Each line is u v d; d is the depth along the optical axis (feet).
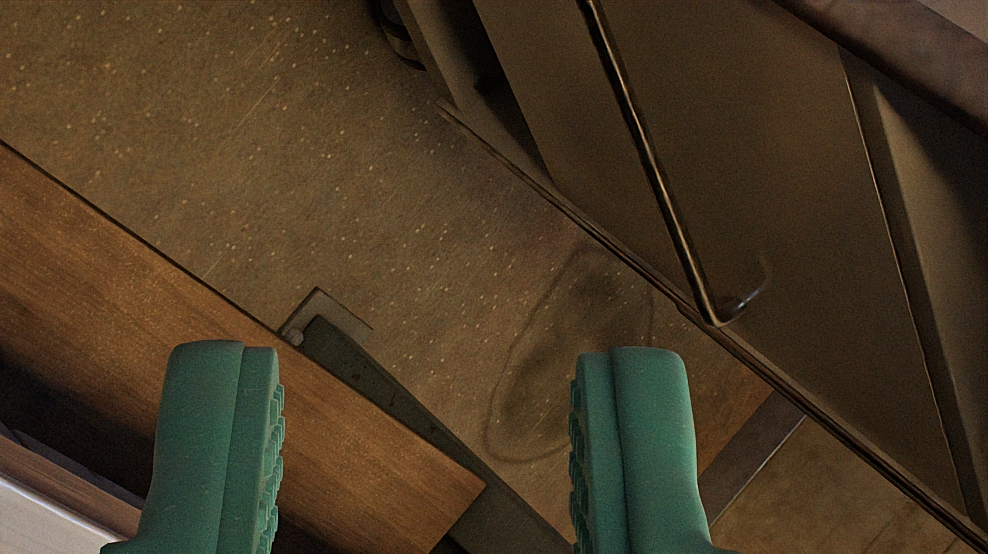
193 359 0.795
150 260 4.310
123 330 4.362
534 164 5.012
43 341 4.255
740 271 4.288
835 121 3.417
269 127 5.369
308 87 5.377
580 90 4.324
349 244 5.738
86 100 5.004
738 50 3.537
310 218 5.608
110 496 1.440
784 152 3.677
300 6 5.232
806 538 6.992
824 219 3.738
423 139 5.701
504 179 5.959
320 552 5.069
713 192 4.101
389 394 5.557
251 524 0.724
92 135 5.065
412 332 6.057
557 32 4.197
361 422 4.921
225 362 0.792
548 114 4.603
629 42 3.917
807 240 3.873
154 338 4.422
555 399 6.586
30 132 4.958
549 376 6.512
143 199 5.252
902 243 3.534
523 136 5.069
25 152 4.979
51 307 4.223
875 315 3.854
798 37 3.313
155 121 5.152
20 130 4.939
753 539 7.075
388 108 5.571
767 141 3.705
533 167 5.008
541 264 6.231
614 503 0.738
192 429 0.763
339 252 5.732
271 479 0.784
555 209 6.145
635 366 0.797
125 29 4.967
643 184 4.408
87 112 5.023
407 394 5.603
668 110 3.994
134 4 4.946
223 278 5.537
